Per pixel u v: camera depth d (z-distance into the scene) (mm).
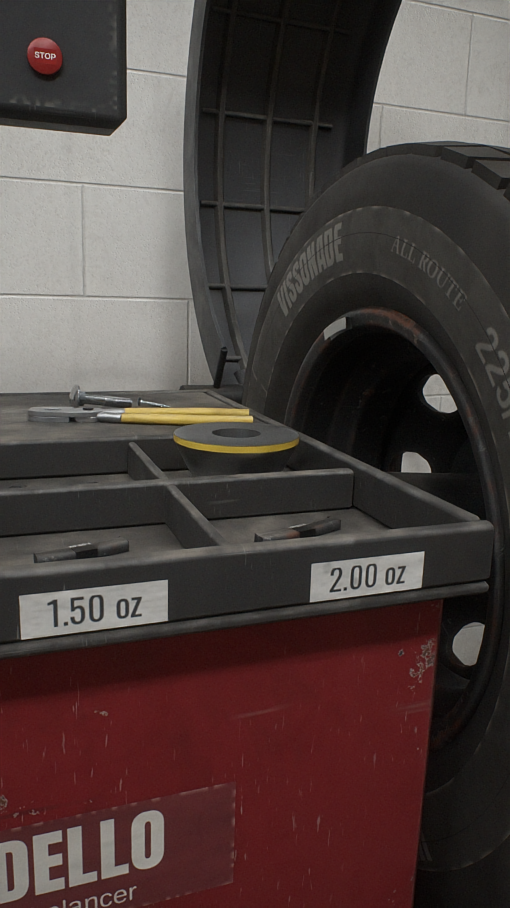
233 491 525
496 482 518
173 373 1438
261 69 1246
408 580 404
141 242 1362
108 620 347
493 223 502
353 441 909
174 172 1355
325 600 391
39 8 664
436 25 1473
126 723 407
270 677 434
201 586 361
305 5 1202
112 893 428
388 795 488
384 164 637
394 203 615
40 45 665
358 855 490
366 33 1247
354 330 745
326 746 460
